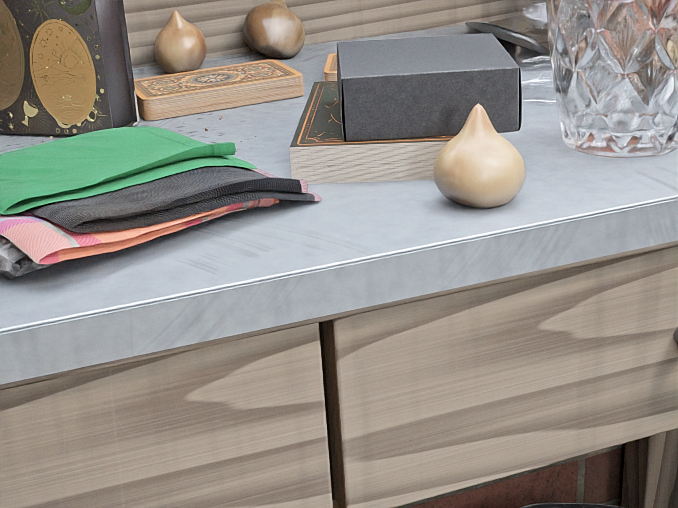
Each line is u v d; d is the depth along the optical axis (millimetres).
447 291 417
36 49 566
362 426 441
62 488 404
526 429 473
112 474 410
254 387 418
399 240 413
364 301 404
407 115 475
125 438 406
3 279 401
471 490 1069
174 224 416
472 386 453
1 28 567
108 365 378
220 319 385
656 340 481
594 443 490
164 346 381
